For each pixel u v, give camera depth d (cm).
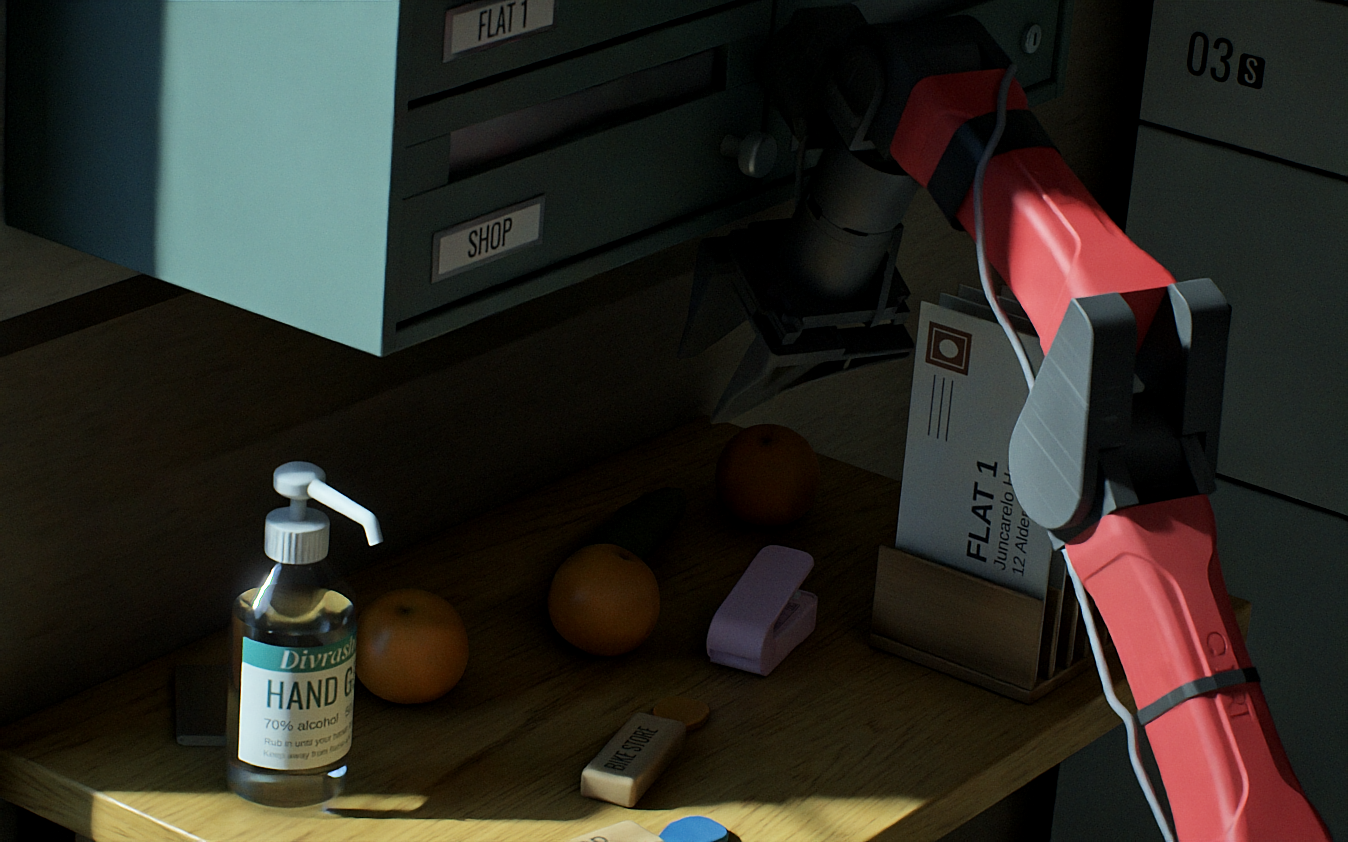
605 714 239.2
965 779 235.1
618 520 256.9
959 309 244.7
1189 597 201.6
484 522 264.7
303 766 222.9
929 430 245.6
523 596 254.2
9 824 235.1
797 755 236.1
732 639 244.4
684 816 227.7
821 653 249.7
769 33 229.2
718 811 228.6
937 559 247.8
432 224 206.9
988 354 241.5
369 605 237.3
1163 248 317.8
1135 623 202.7
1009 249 208.1
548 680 243.0
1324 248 309.0
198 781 227.1
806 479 265.0
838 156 219.9
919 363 244.8
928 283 308.4
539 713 238.7
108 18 211.3
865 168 218.9
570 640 245.0
